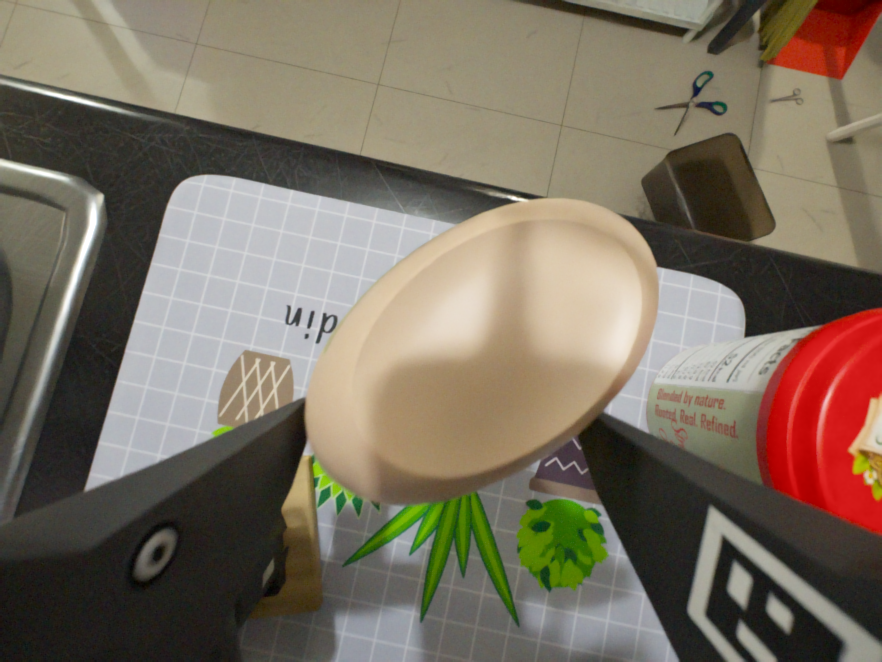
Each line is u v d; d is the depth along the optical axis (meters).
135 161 0.258
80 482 0.238
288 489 0.086
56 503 0.050
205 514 0.060
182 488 0.055
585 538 0.236
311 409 0.078
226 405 0.240
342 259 0.250
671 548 0.065
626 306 0.070
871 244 1.154
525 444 0.067
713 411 0.180
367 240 0.252
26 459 0.236
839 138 1.159
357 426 0.067
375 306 0.070
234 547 0.068
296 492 0.226
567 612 0.231
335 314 0.247
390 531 0.235
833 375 0.134
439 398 0.069
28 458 0.237
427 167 1.159
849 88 1.202
